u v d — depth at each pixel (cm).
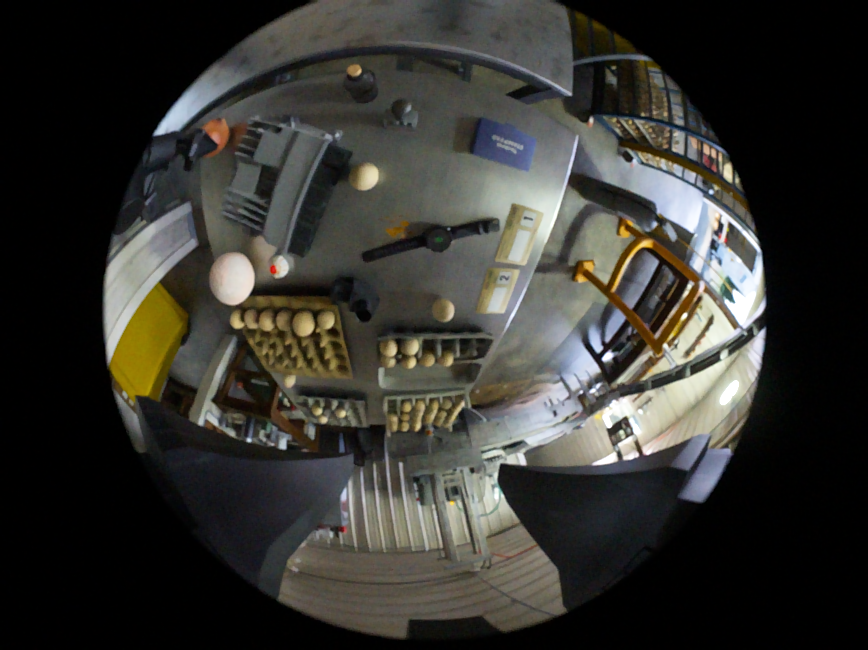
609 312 214.8
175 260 53.2
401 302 43.0
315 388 60.4
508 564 77.4
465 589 46.3
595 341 258.3
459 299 45.0
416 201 30.2
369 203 29.0
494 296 46.0
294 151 17.6
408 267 37.9
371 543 157.4
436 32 8.5
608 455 315.5
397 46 10.8
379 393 66.9
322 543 128.7
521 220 34.6
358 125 20.2
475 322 50.7
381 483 252.3
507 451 272.8
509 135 22.9
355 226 31.0
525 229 35.9
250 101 9.7
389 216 31.0
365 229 31.7
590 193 99.1
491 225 34.8
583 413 273.3
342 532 152.5
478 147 24.2
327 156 19.7
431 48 11.7
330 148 19.0
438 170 27.2
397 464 285.9
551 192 31.1
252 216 21.8
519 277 43.6
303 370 49.5
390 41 9.2
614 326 245.5
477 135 23.0
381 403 72.4
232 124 11.0
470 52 11.8
